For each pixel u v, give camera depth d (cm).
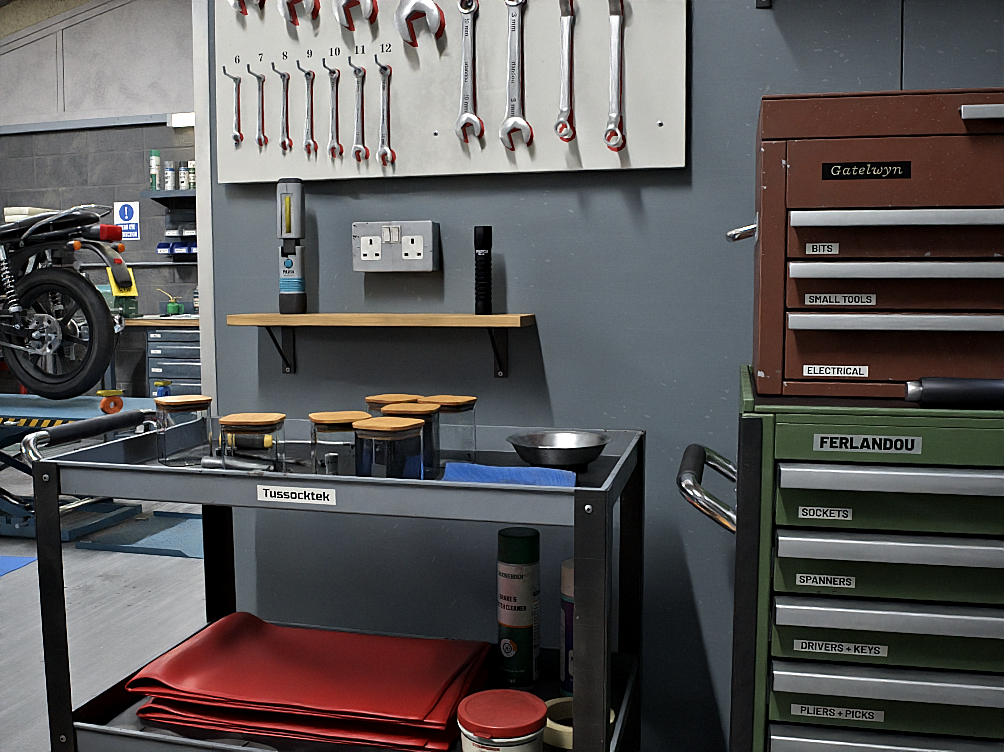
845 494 101.1
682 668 161.2
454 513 106.7
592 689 103.8
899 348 110.5
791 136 111.2
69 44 654.4
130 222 653.6
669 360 157.1
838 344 112.2
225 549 162.7
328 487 110.2
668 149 151.1
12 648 281.8
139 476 116.4
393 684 133.7
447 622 171.1
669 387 157.5
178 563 372.3
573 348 160.9
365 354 170.2
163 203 639.9
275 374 174.9
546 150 155.9
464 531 168.7
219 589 163.7
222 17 167.9
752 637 104.3
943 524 98.9
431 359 167.2
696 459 125.2
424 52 159.5
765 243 113.0
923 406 102.9
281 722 128.9
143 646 285.0
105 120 647.1
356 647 147.9
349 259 169.3
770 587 104.1
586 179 157.7
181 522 435.3
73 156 660.9
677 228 154.8
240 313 175.6
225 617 154.8
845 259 133.1
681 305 155.8
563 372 161.7
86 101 655.0
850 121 109.4
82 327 428.6
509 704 118.8
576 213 158.7
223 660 142.1
